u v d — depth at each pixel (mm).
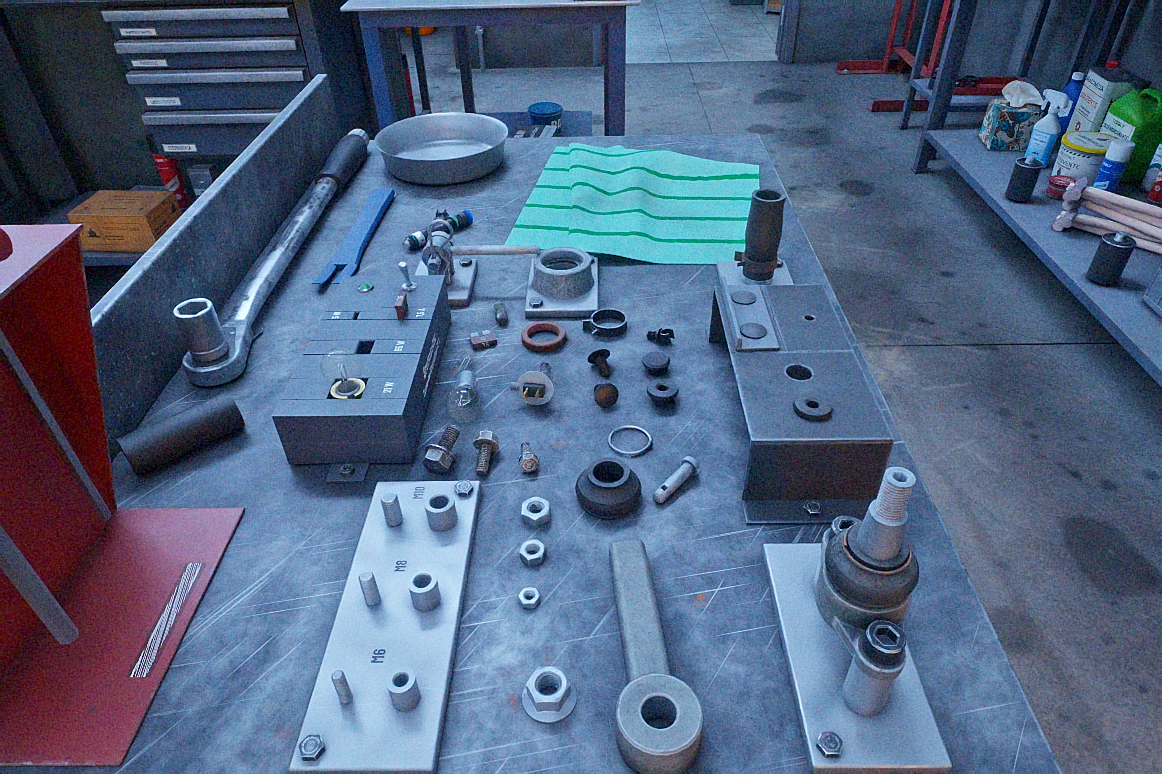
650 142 923
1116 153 2285
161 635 390
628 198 777
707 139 927
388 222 765
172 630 393
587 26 4187
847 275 2437
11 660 378
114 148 2614
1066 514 1630
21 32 2385
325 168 812
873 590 321
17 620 382
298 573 422
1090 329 2172
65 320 374
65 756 342
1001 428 1849
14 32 2385
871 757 328
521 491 468
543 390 522
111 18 1832
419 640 378
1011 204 2421
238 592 413
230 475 484
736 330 494
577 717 353
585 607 401
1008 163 2679
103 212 2230
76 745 346
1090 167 2410
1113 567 1518
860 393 457
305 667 377
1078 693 1311
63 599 409
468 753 341
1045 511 1638
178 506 464
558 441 503
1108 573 1507
